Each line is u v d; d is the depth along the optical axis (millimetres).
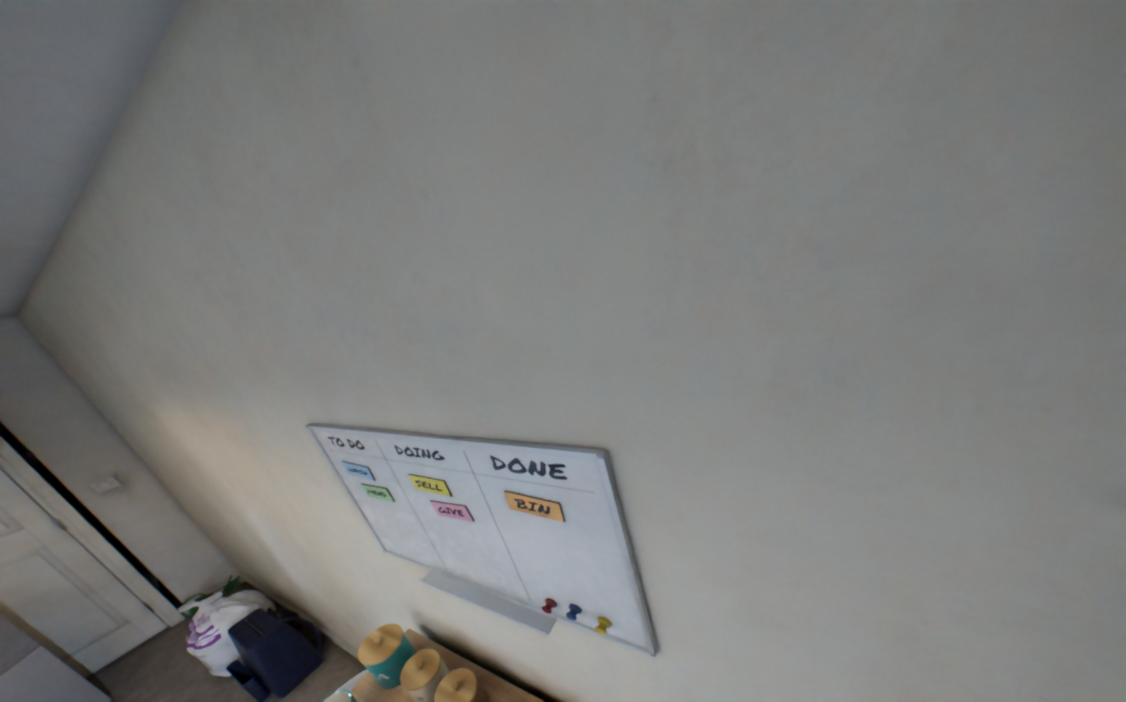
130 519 1967
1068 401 188
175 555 2110
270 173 395
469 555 594
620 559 412
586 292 286
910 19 156
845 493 264
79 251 826
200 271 586
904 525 255
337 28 280
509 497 454
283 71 323
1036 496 212
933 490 236
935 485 234
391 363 456
